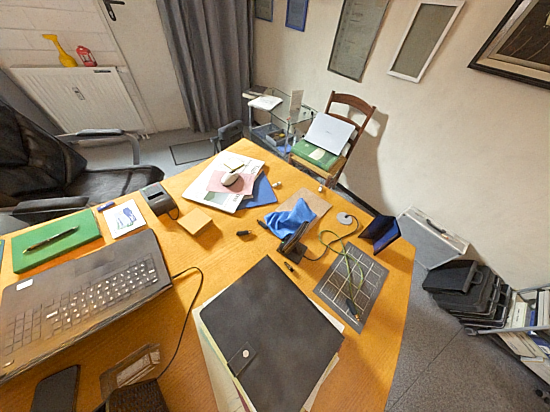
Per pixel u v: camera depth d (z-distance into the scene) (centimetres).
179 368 44.4
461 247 127.6
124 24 160.6
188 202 77.0
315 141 157.9
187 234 67.5
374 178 167.3
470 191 119.3
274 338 44.7
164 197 70.5
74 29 149.7
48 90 158.3
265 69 210.2
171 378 43.2
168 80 202.4
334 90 158.7
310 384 40.2
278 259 65.2
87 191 106.2
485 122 101.0
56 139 102.3
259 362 41.6
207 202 76.1
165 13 154.9
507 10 81.3
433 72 107.7
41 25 141.5
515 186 103.2
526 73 82.7
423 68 108.6
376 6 112.8
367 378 47.1
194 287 56.3
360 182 180.8
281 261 64.8
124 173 117.0
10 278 52.5
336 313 56.0
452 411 98.2
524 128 92.0
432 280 138.1
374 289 61.9
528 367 104.8
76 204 77.1
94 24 152.5
